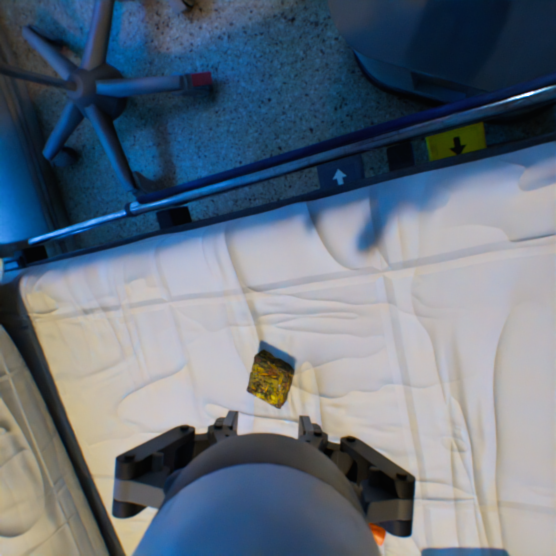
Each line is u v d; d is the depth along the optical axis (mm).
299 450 130
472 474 379
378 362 383
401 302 360
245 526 81
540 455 351
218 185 545
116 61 1133
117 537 621
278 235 384
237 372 448
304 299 394
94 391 544
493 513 382
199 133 1100
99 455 579
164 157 1160
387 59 628
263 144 1043
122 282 470
